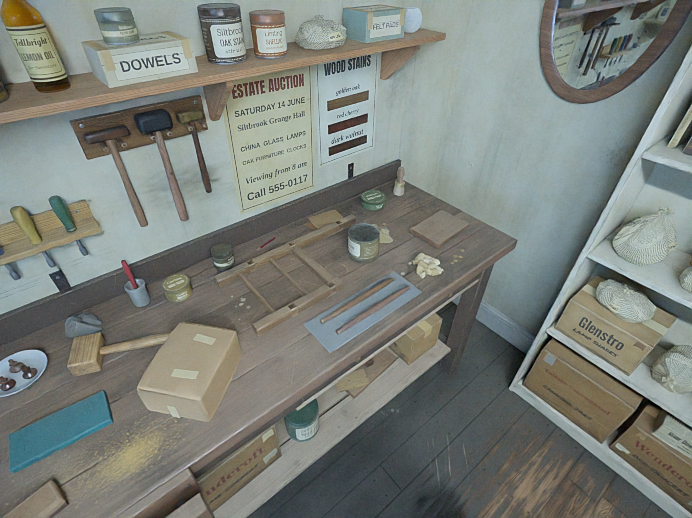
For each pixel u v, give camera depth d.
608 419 1.580
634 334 1.371
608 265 1.310
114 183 1.062
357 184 1.676
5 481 0.806
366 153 1.644
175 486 0.803
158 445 0.866
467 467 1.661
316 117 1.377
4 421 0.906
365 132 1.570
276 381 0.992
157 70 0.848
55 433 0.866
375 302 1.203
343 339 1.091
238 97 1.157
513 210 1.828
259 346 1.077
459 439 1.754
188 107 1.068
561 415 1.762
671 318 1.431
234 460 1.269
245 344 1.082
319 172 1.527
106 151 0.935
